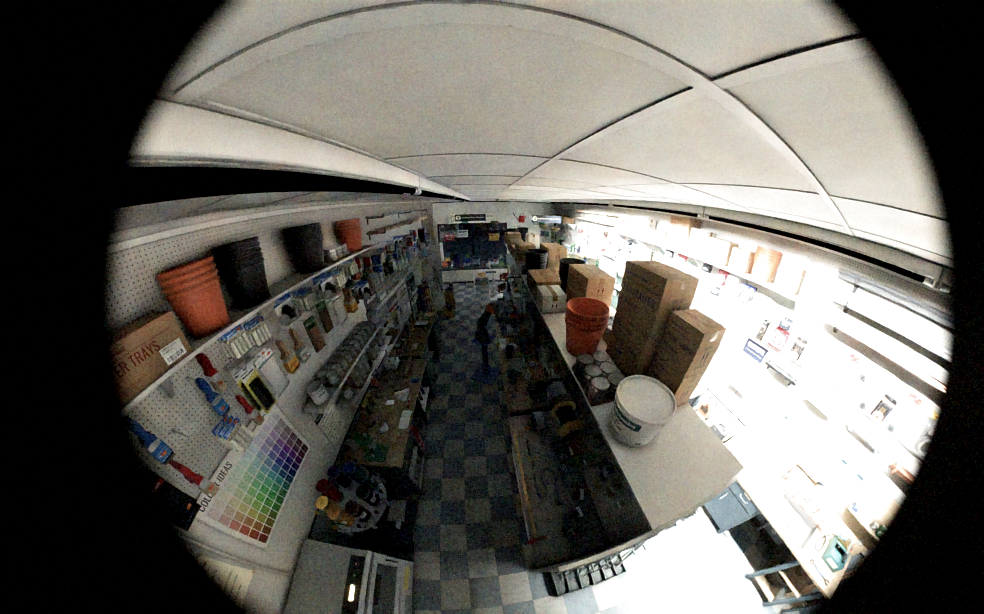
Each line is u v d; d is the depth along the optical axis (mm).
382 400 2252
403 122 307
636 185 1073
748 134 206
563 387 2011
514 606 948
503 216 8459
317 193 996
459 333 5310
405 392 2424
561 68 175
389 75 160
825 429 871
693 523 1491
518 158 704
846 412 719
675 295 956
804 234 699
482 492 2073
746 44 68
